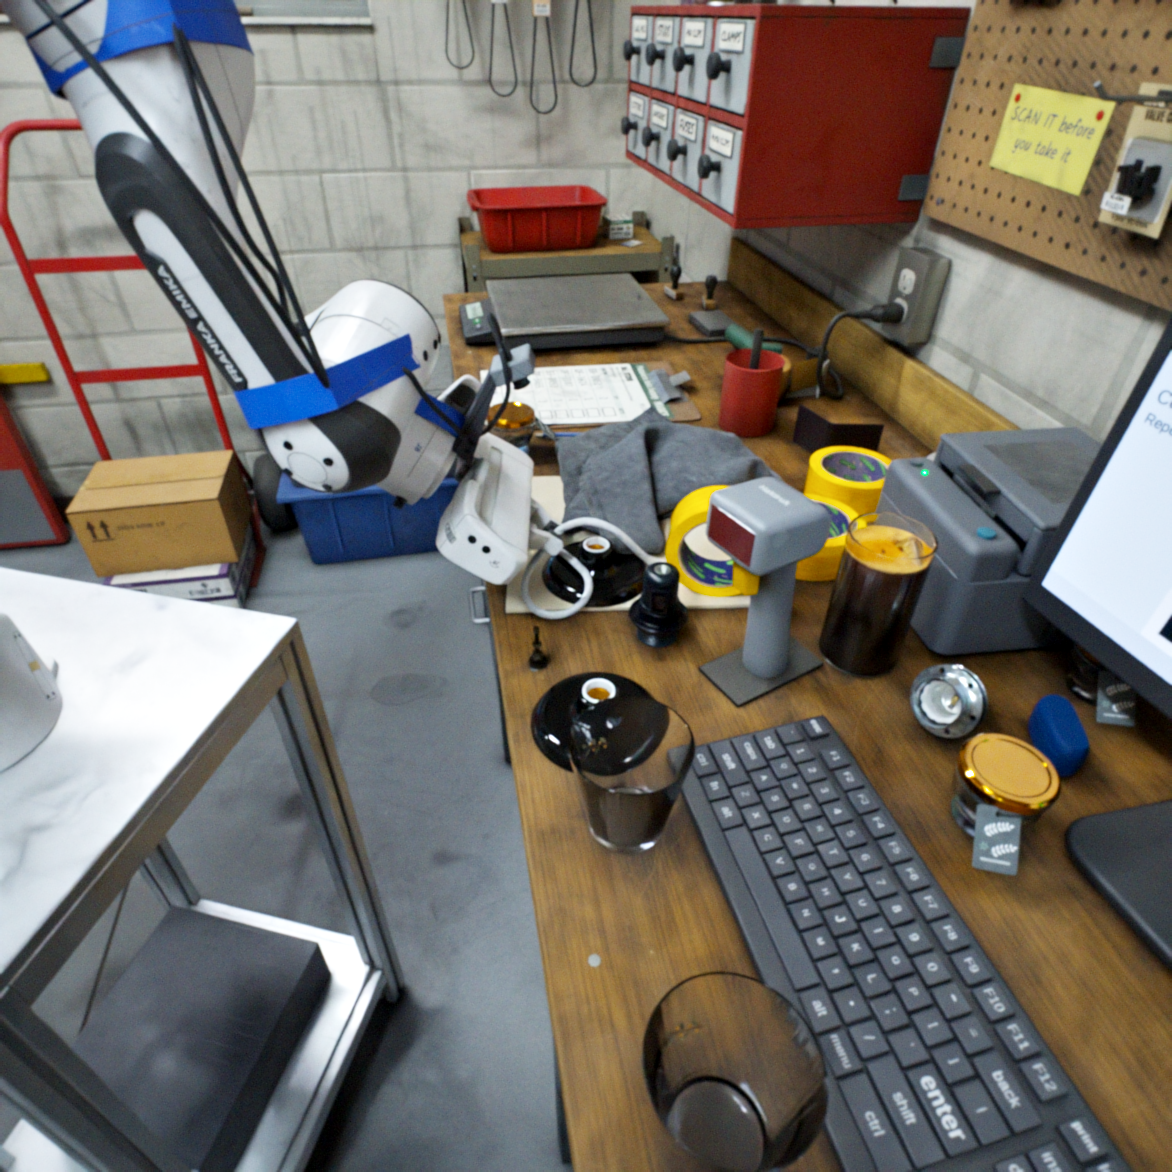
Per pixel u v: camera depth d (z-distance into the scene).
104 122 0.418
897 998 0.445
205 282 0.456
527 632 0.727
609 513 0.828
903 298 1.037
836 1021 0.433
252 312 0.468
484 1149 1.138
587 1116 0.410
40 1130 0.606
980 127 0.878
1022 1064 0.411
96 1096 0.619
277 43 1.871
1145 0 0.667
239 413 2.402
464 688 1.909
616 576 0.774
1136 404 0.507
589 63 2.024
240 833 1.569
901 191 1.012
